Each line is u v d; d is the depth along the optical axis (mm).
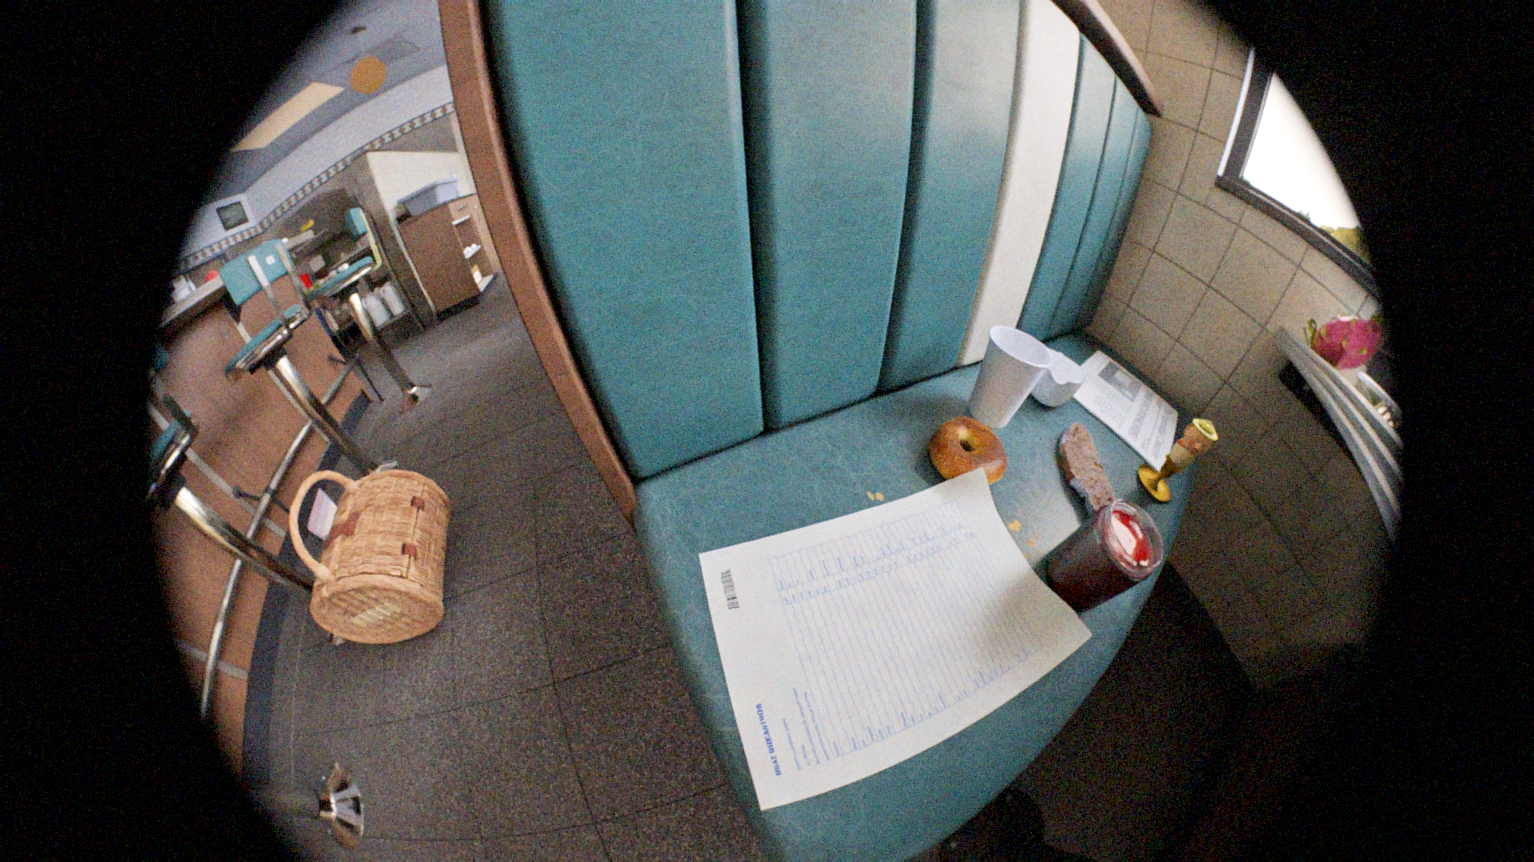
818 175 207
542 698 533
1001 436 386
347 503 479
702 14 101
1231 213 217
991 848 302
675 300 231
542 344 197
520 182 137
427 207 1383
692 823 404
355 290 770
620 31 93
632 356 244
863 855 135
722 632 248
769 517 318
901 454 367
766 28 118
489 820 329
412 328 2033
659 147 155
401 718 413
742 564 287
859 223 248
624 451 303
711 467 357
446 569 701
